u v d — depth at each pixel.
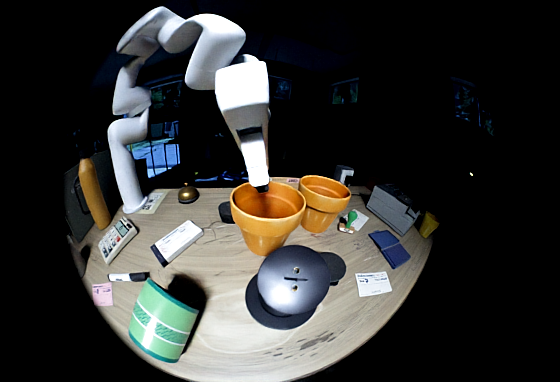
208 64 0.115
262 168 0.122
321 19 0.732
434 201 0.722
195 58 0.098
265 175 0.121
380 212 0.425
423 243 0.271
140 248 0.156
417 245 0.269
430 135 0.868
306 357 0.067
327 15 0.602
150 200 0.315
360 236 0.335
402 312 0.362
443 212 0.587
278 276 0.110
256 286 0.177
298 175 3.601
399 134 1.501
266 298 0.094
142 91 0.153
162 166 2.972
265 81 0.070
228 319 0.117
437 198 0.684
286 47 1.803
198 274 0.177
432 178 0.752
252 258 0.244
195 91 2.425
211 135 1.352
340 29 0.855
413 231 0.346
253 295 0.160
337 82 2.564
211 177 2.731
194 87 0.148
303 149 2.012
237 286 0.179
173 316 0.056
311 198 0.280
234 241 0.277
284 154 1.777
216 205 0.390
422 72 0.539
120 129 0.136
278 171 3.683
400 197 0.352
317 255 0.126
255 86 0.068
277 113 3.482
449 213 0.503
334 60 1.979
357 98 2.105
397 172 1.645
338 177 0.592
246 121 0.091
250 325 0.117
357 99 2.113
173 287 0.129
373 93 1.683
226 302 0.145
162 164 3.136
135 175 0.243
